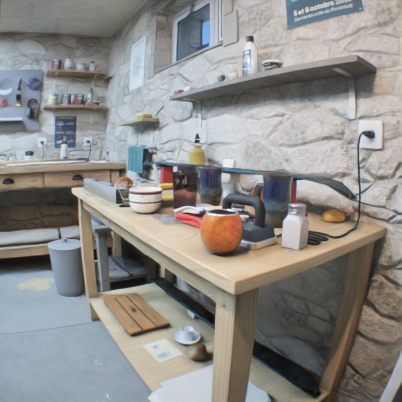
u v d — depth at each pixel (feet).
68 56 9.086
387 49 2.505
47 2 6.311
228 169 3.813
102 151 10.286
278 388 3.153
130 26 8.211
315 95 3.390
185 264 2.025
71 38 9.014
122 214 3.242
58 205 9.618
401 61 2.399
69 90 9.322
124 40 8.620
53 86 8.967
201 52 5.212
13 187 6.974
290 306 3.885
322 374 3.065
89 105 9.182
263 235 2.211
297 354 3.752
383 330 2.697
